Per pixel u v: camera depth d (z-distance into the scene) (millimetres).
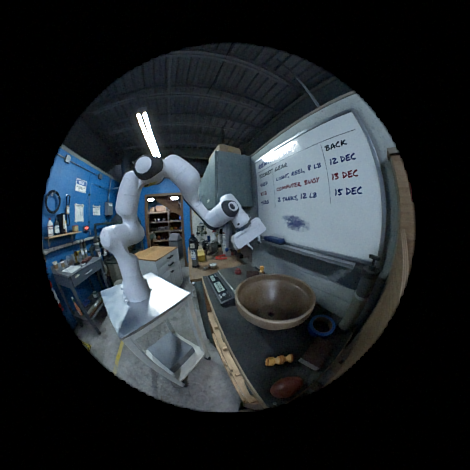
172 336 632
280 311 351
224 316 366
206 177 1024
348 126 141
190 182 420
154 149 1469
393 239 90
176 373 314
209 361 583
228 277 600
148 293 451
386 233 117
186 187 431
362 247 196
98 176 1162
